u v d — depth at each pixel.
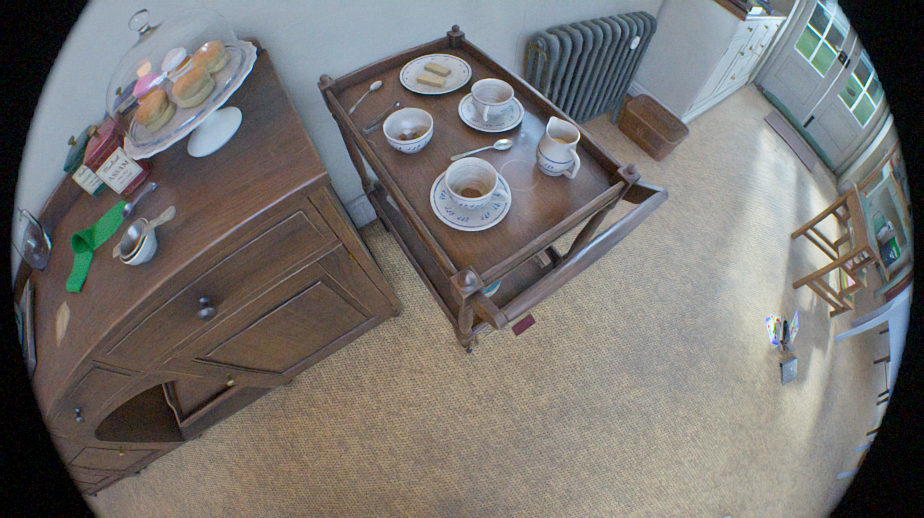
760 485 0.821
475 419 1.041
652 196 0.503
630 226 0.472
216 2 0.408
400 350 1.143
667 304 1.205
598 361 1.118
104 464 0.518
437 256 0.507
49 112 0.217
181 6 0.358
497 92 0.659
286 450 0.970
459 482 0.947
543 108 0.672
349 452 0.982
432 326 1.181
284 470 0.936
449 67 0.752
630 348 1.135
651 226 1.362
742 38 1.095
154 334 0.393
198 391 0.921
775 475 0.824
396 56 0.736
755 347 1.102
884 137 0.780
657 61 1.465
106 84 0.337
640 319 1.182
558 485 0.933
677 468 0.923
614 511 0.875
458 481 0.948
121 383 0.395
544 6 0.918
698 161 1.549
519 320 1.048
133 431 0.613
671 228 1.359
